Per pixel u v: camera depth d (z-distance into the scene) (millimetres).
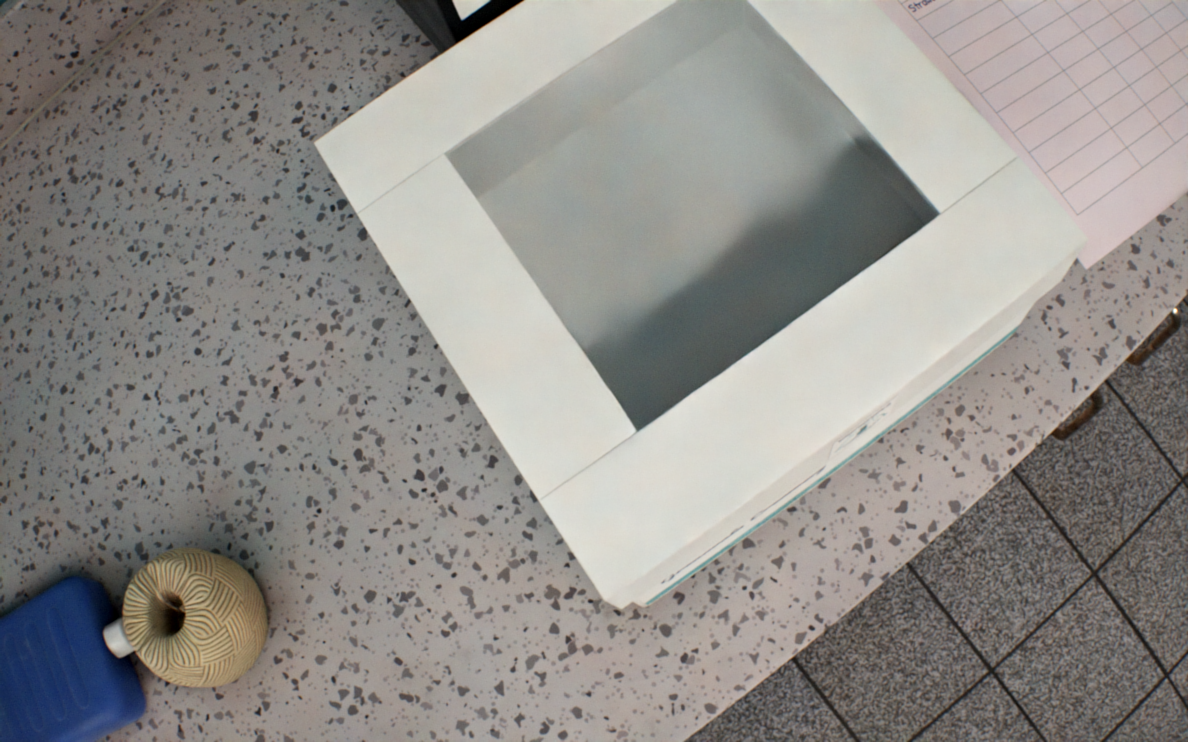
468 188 464
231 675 514
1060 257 411
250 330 608
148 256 637
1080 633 1304
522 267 448
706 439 414
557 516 415
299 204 627
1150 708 1250
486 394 434
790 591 516
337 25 664
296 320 604
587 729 512
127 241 643
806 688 1351
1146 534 1324
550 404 429
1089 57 571
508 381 434
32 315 642
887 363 411
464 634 536
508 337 440
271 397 593
